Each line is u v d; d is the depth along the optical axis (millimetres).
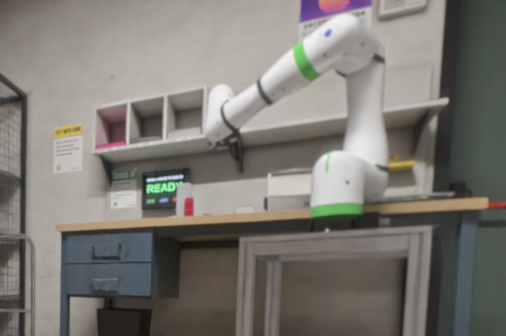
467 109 2038
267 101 1447
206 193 2370
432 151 1935
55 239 2843
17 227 2976
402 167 1916
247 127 2259
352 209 1227
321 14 2102
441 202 1394
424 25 1926
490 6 1984
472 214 1385
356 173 1220
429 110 1763
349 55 1263
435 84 1919
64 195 2797
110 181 2594
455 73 1880
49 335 2900
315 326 2179
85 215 2735
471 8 2014
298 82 1357
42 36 2814
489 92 2000
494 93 1992
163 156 2449
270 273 1550
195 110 2375
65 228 2026
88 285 2006
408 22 1952
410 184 1960
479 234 2040
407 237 1047
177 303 2494
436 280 1944
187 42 2398
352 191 1223
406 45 1959
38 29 2825
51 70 2796
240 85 2284
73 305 2805
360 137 1344
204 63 2362
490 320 2037
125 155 2441
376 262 2050
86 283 2010
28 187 2919
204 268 2415
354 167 1219
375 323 2063
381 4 1958
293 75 1346
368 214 1217
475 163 2034
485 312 2044
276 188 1793
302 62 1313
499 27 1974
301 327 2208
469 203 1362
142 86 2526
